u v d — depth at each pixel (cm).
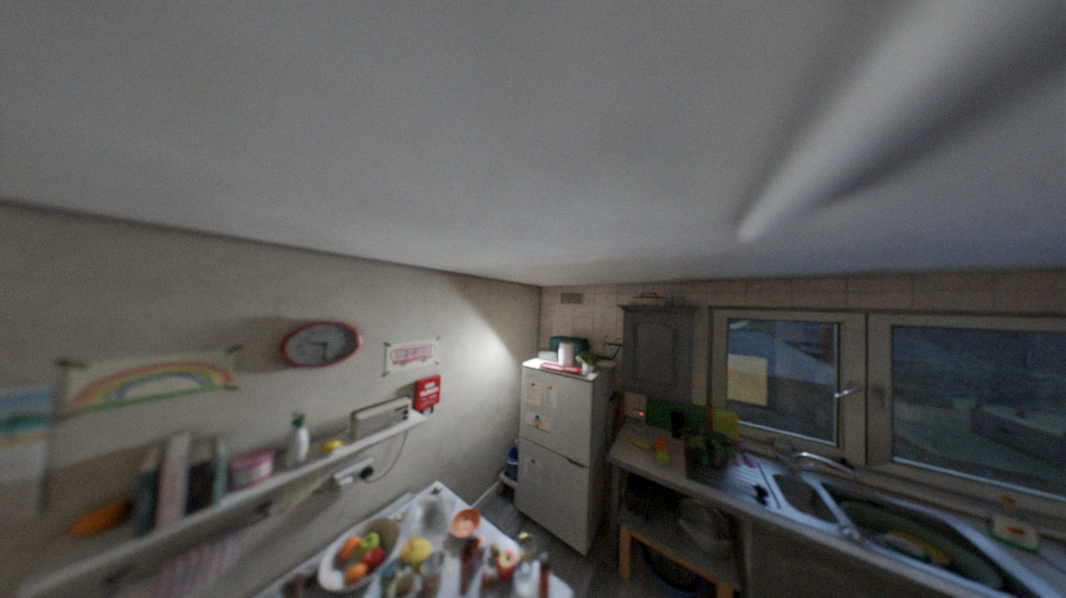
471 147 28.6
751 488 112.4
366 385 107.0
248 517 78.3
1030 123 22.9
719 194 38.6
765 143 26.6
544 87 20.5
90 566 48.5
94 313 57.0
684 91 20.5
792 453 135.3
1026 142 25.4
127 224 60.1
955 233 53.9
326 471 95.5
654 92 20.7
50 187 42.7
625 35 16.4
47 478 53.1
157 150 30.9
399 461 120.6
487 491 177.0
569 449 144.8
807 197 29.9
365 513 107.9
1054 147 26.0
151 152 31.3
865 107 17.1
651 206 43.9
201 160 32.9
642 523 127.2
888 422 118.0
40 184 41.6
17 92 22.4
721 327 158.6
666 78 19.4
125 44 17.9
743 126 24.2
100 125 26.6
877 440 119.7
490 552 89.4
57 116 25.4
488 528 100.6
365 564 80.7
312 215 53.4
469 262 109.8
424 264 119.2
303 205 47.8
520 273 144.1
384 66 19.0
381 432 100.3
